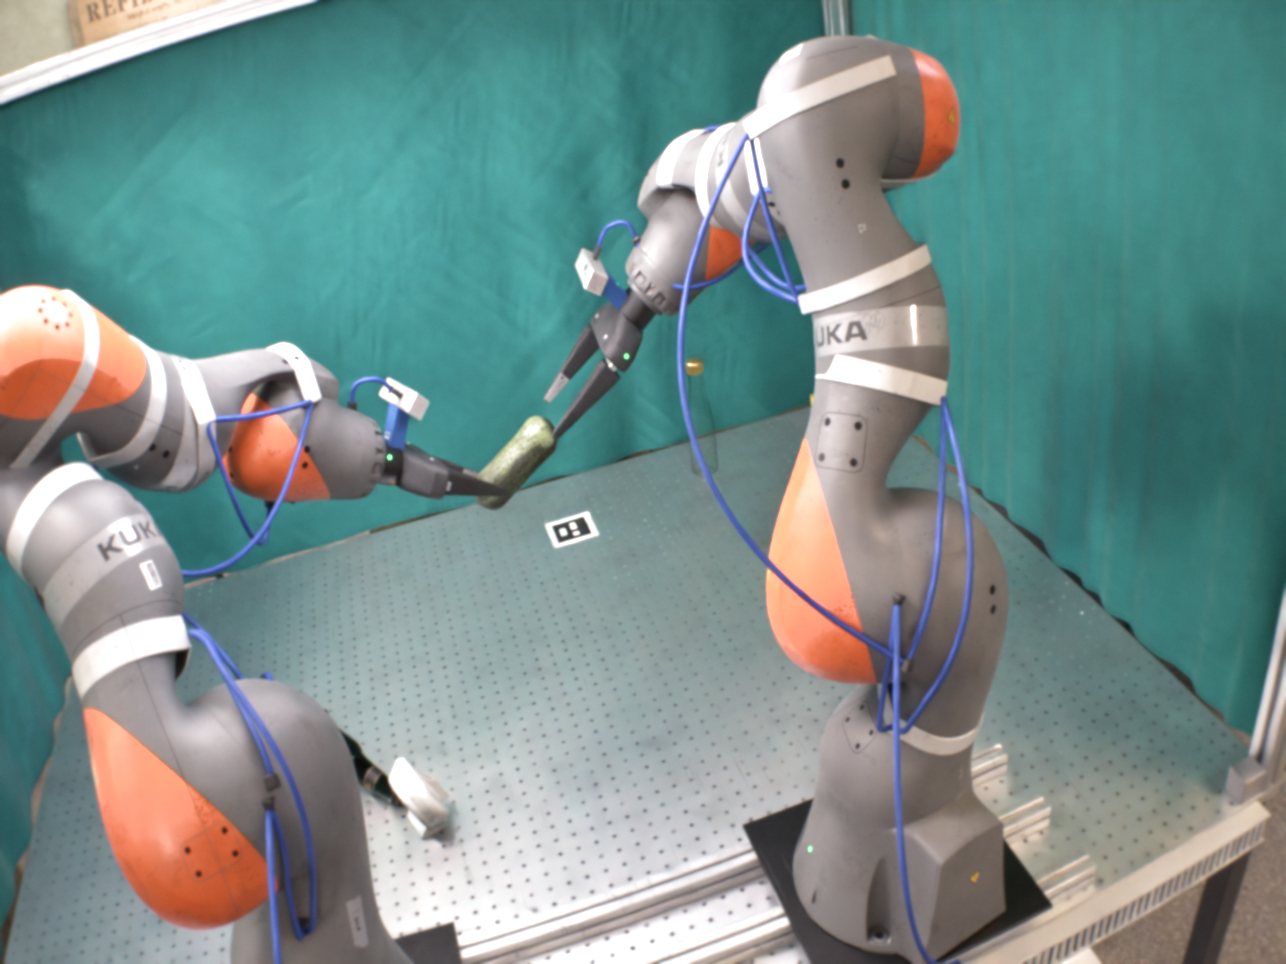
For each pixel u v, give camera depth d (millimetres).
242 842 808
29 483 884
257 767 830
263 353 1181
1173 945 1926
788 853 1224
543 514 2079
